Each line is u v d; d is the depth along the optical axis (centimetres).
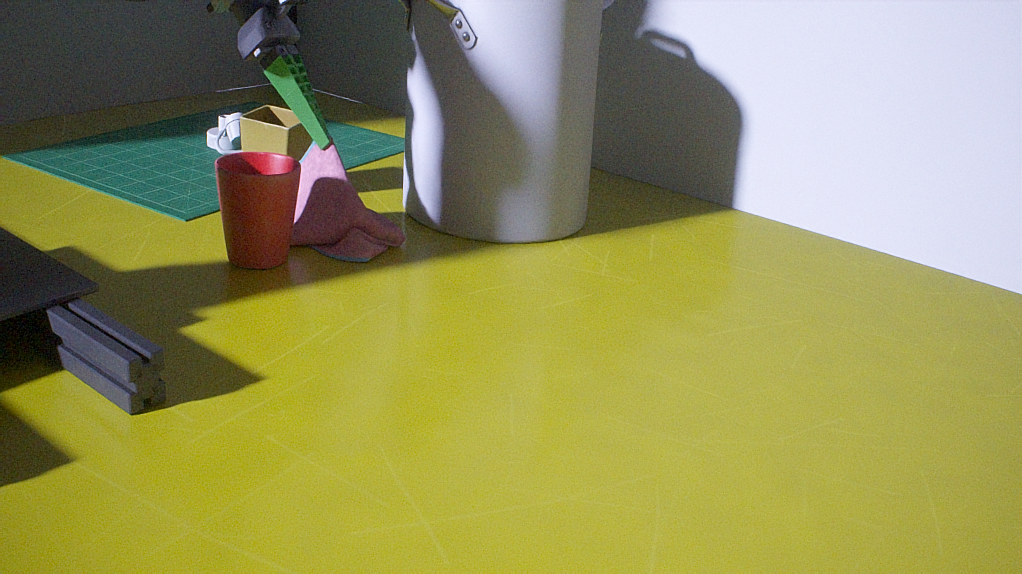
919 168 145.6
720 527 79.3
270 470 80.6
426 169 139.0
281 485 78.8
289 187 118.8
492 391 97.3
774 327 119.1
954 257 144.5
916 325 124.1
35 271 98.8
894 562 76.6
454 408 93.4
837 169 153.4
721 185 165.8
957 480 89.1
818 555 76.8
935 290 137.2
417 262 127.8
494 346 106.8
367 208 138.2
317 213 130.0
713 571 73.9
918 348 117.2
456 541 74.5
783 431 95.2
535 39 131.5
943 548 78.8
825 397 102.8
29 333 95.5
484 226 136.7
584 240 142.3
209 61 208.3
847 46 149.4
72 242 122.6
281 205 118.6
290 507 76.2
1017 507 85.5
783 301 127.5
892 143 147.5
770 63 157.3
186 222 133.5
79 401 87.2
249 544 71.4
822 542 78.5
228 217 118.4
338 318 109.5
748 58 159.4
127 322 103.1
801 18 153.1
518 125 133.8
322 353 101.2
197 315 106.5
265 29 123.7
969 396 106.0
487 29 130.6
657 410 96.9
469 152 134.8
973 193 141.4
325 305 112.4
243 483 78.5
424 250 132.2
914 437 96.2
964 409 102.9
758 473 87.6
